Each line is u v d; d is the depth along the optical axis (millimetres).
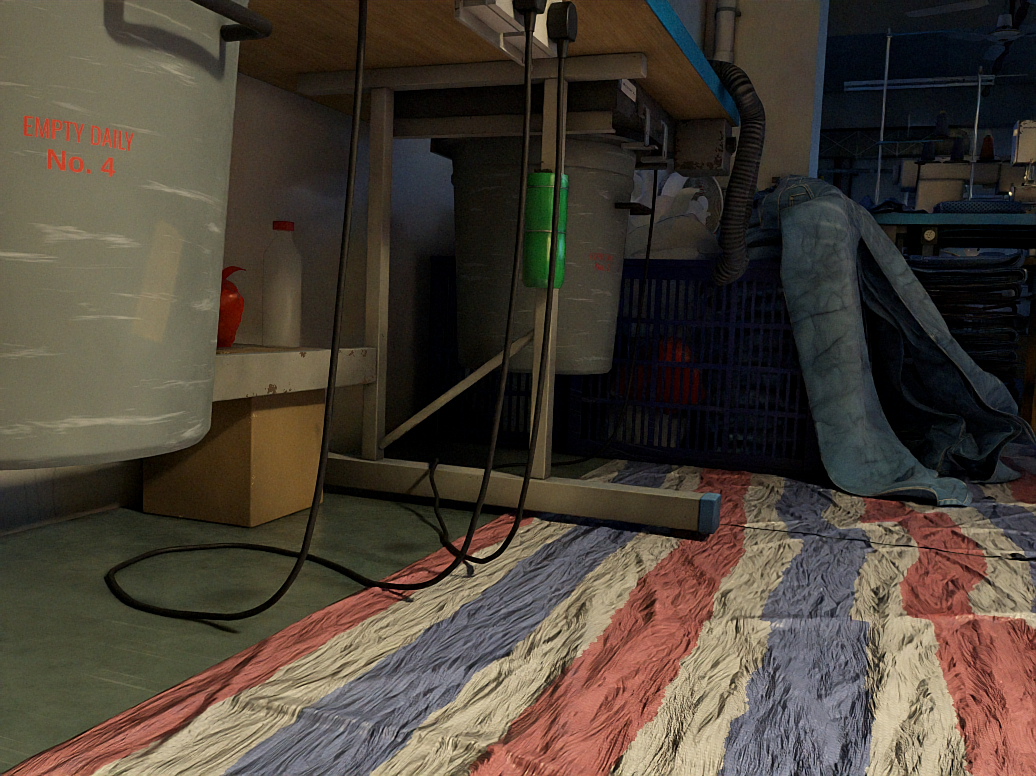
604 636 961
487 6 874
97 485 1409
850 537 1442
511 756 690
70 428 585
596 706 792
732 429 2073
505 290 1598
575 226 1579
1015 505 1758
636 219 2983
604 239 1616
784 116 5360
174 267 632
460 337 1699
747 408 2005
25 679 801
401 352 2278
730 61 5342
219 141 671
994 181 4121
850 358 1886
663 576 1194
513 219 1576
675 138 1839
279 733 720
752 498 1730
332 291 1973
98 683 799
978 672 905
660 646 942
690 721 768
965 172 4146
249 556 1209
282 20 1289
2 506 1257
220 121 669
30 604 992
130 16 575
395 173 2188
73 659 849
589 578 1170
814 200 1919
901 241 3814
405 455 2063
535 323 1463
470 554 1259
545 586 1130
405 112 1576
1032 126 3533
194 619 966
